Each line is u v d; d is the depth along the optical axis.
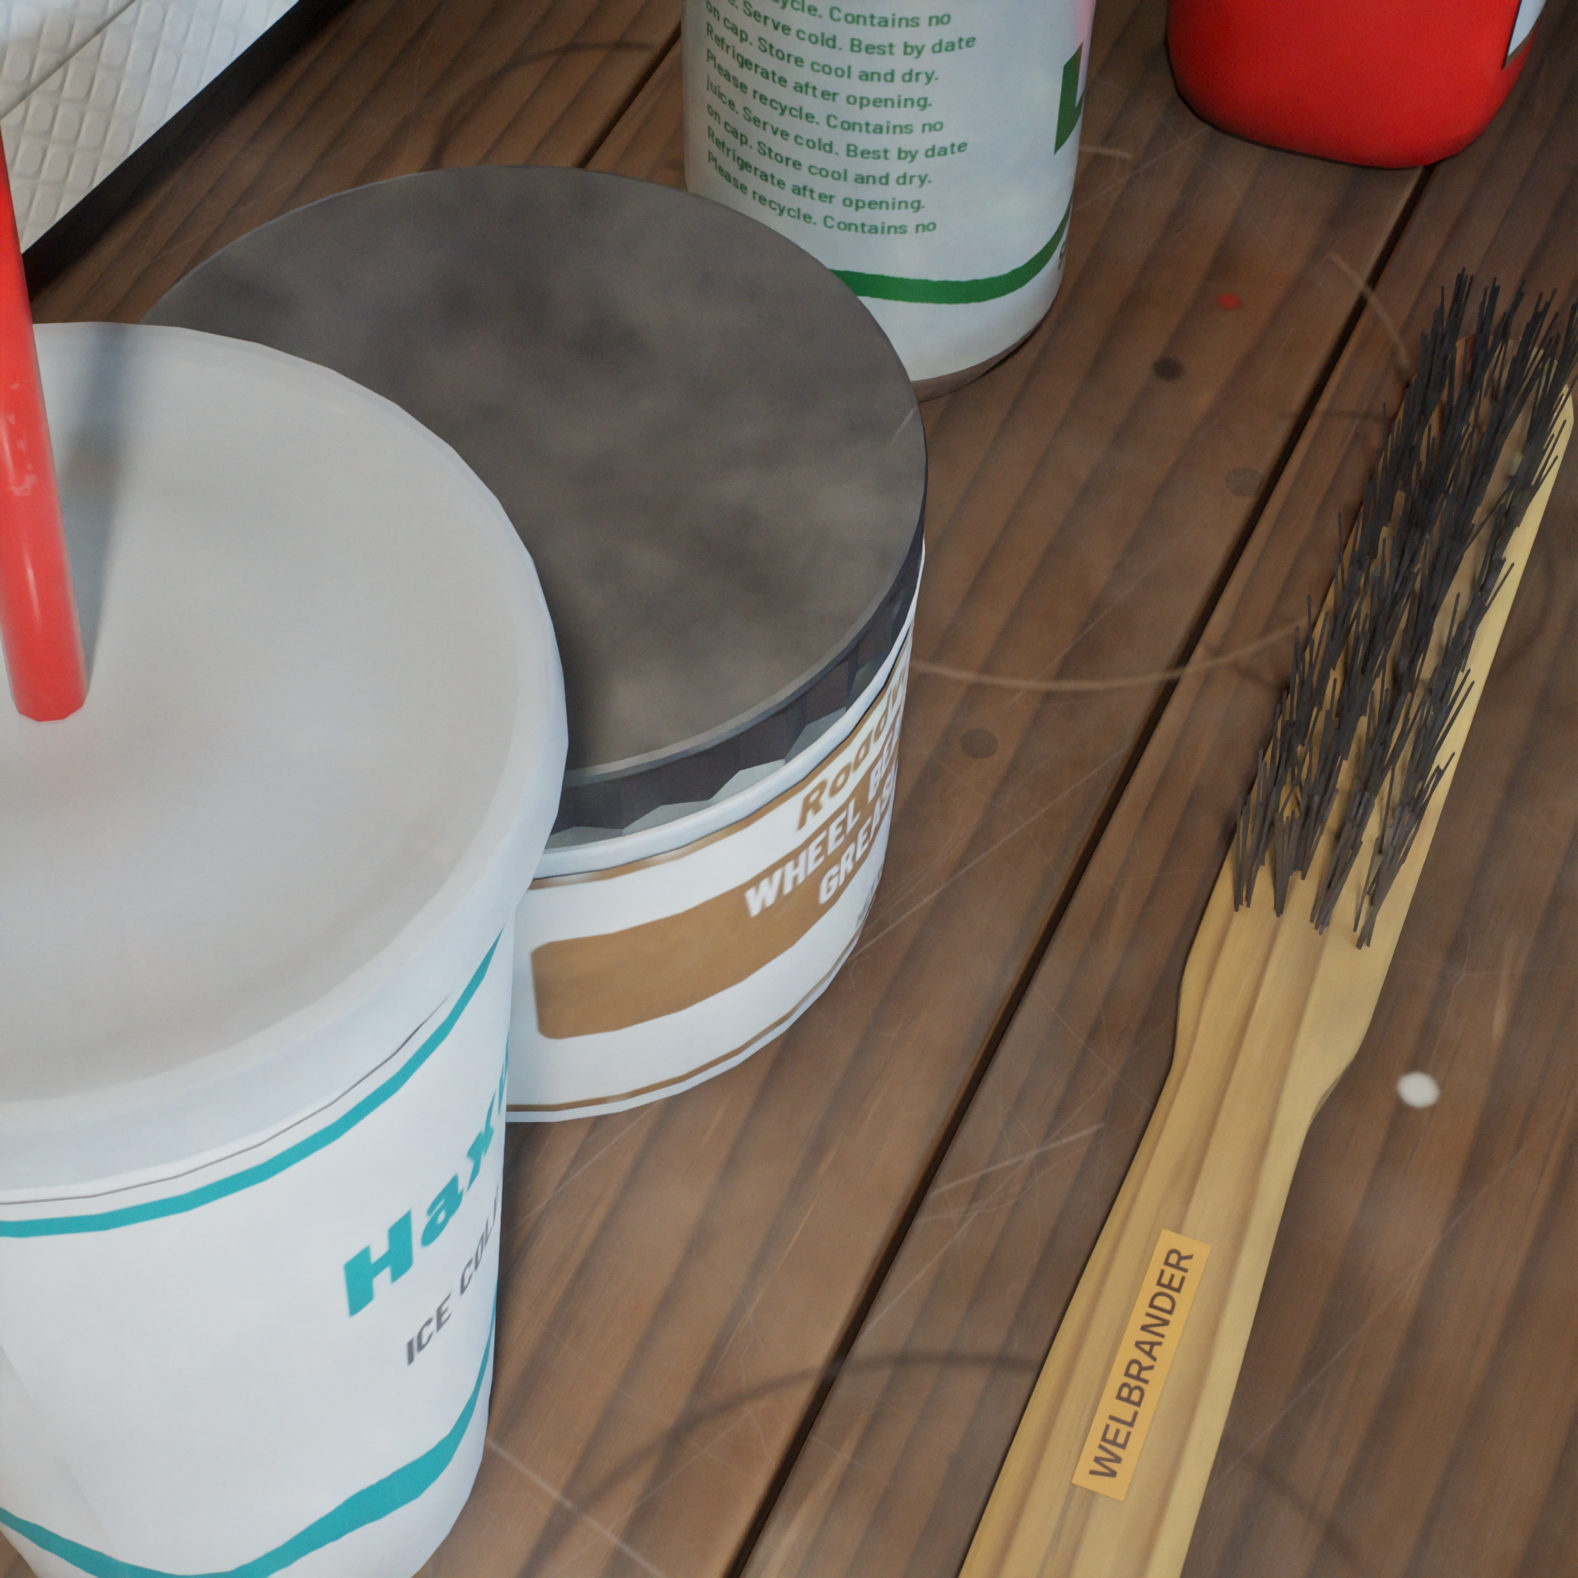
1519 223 0.572
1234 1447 0.425
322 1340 0.333
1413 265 0.565
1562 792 0.493
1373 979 0.457
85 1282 0.302
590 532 0.406
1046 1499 0.404
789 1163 0.451
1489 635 0.496
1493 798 0.492
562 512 0.408
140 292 0.556
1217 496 0.531
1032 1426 0.412
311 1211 0.307
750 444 0.416
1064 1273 0.440
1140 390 0.545
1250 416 0.542
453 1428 0.389
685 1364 0.431
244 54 0.595
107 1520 0.361
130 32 0.511
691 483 0.412
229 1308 0.315
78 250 0.562
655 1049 0.441
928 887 0.480
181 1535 0.365
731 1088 0.458
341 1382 0.345
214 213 0.568
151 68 0.519
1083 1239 0.444
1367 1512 0.420
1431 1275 0.441
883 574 0.403
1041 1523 0.402
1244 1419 0.428
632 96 0.594
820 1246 0.443
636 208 0.443
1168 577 0.519
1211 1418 0.414
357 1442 0.361
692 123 0.510
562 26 0.601
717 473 0.413
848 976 0.470
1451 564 0.471
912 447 0.416
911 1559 0.415
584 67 0.594
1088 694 0.504
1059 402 0.543
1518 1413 0.429
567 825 0.392
